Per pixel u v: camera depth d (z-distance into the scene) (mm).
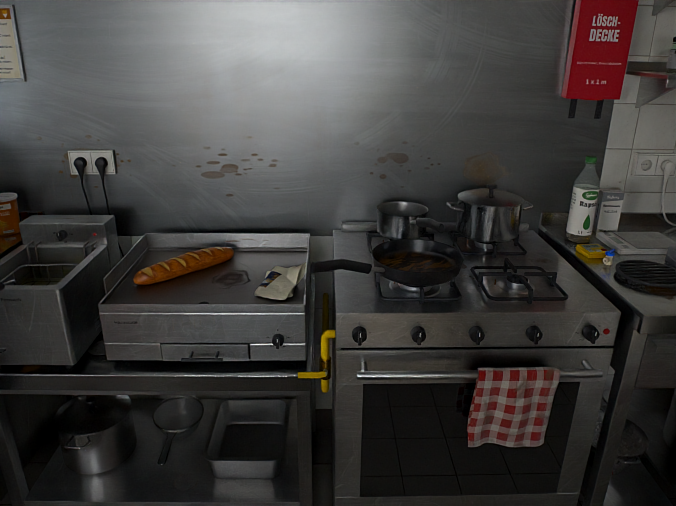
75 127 1776
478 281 1469
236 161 1828
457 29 1689
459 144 1821
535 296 1420
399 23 1680
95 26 1665
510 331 1354
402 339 1356
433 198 1887
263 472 1732
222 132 1792
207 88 1740
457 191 1879
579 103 1778
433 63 1725
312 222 1911
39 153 1804
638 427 1760
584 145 1829
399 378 1319
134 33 1675
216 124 1782
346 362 1370
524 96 1767
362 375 1316
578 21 1636
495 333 1355
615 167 1858
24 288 1365
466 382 1399
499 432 1376
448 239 1827
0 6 1628
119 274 1558
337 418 1433
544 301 1393
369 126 1794
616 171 1863
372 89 1751
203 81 1732
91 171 1809
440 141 1816
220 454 1850
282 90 1747
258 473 1734
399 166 1844
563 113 1789
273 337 1442
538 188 1881
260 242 1811
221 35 1683
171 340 1454
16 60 1689
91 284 1549
